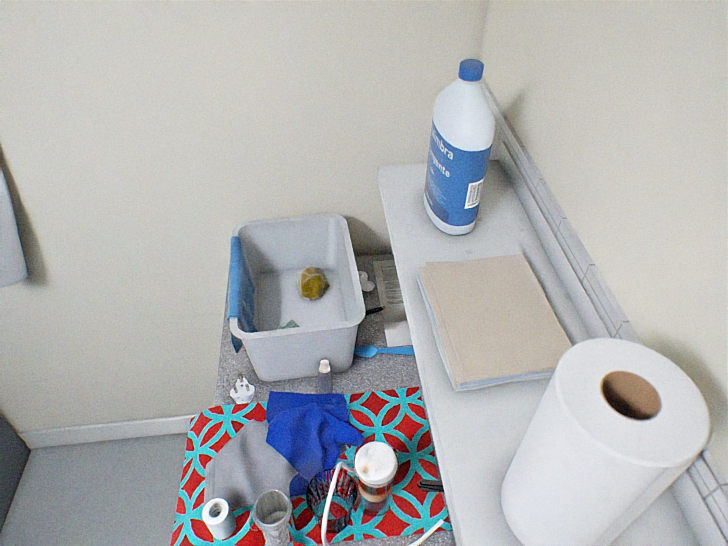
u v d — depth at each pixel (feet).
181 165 4.035
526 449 1.542
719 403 1.658
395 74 3.714
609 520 1.413
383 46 3.565
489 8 3.430
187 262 4.749
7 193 3.917
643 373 1.347
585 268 2.366
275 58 3.538
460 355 2.143
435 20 3.484
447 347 2.182
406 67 3.688
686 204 1.738
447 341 2.204
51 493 6.215
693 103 1.678
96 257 4.587
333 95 3.772
